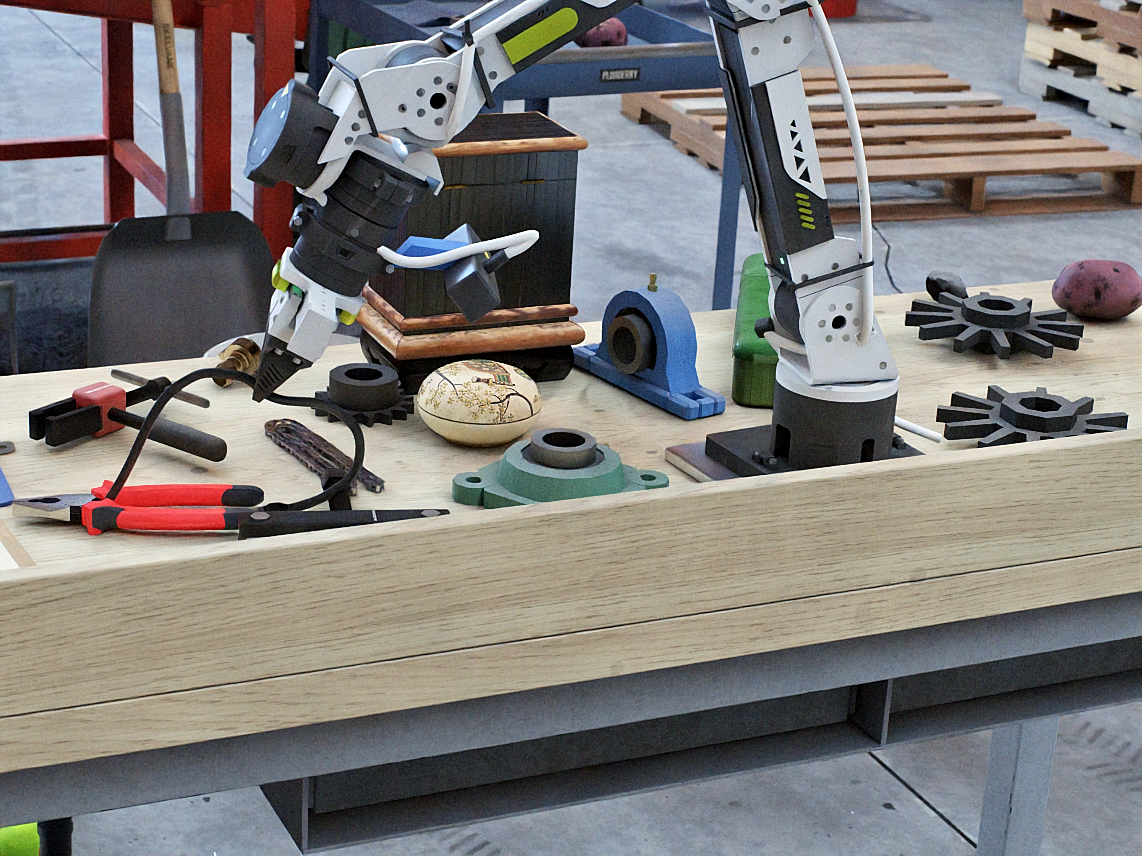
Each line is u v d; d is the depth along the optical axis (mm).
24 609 1387
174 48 4013
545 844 3032
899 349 2152
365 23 3875
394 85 1567
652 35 3933
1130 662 1925
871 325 1743
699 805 3147
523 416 1852
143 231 4054
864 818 3137
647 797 3160
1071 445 1684
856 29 8376
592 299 5222
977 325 2150
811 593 1629
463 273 1600
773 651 1659
